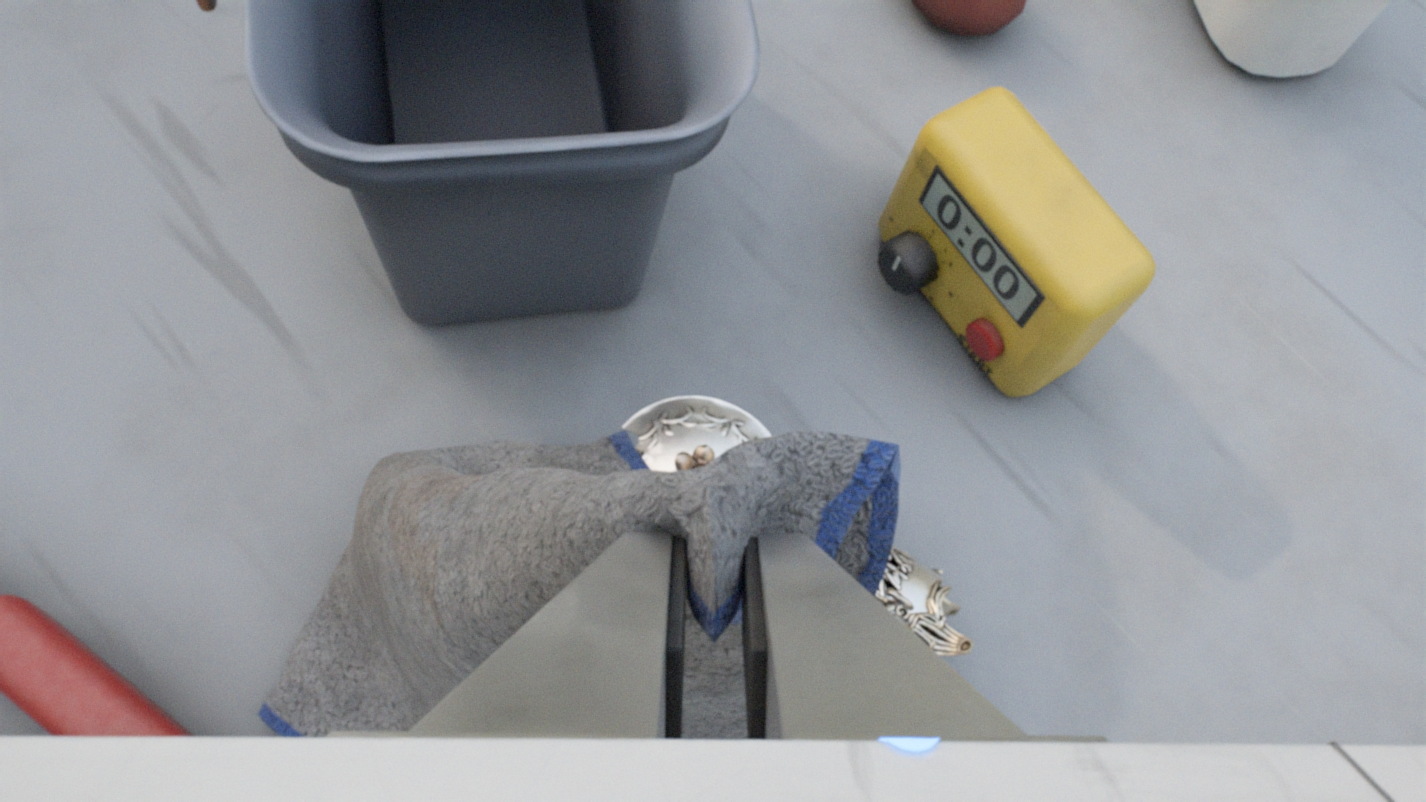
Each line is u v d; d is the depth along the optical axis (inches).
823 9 20.70
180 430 16.11
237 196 17.67
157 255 17.11
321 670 14.76
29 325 16.43
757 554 6.75
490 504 8.96
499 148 12.07
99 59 18.31
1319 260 19.91
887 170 19.48
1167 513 17.61
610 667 5.27
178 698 14.72
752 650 5.79
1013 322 16.67
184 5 18.93
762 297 18.18
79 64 18.23
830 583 6.25
